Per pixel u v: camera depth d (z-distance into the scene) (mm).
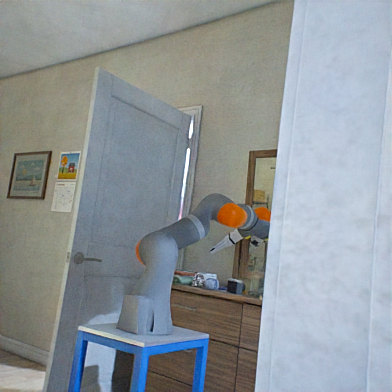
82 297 2587
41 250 4235
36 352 3982
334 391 161
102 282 2696
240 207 2352
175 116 3193
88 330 1984
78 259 2530
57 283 4002
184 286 2487
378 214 151
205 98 3310
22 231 4482
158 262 2034
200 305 2409
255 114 3011
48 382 2419
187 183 3266
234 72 3184
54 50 4285
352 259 164
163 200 3113
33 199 4465
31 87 4840
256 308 2202
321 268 170
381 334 144
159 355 2522
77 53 4277
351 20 181
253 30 3145
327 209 173
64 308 2479
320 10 190
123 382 2854
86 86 4247
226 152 3105
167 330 2039
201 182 3196
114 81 2727
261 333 188
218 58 3299
